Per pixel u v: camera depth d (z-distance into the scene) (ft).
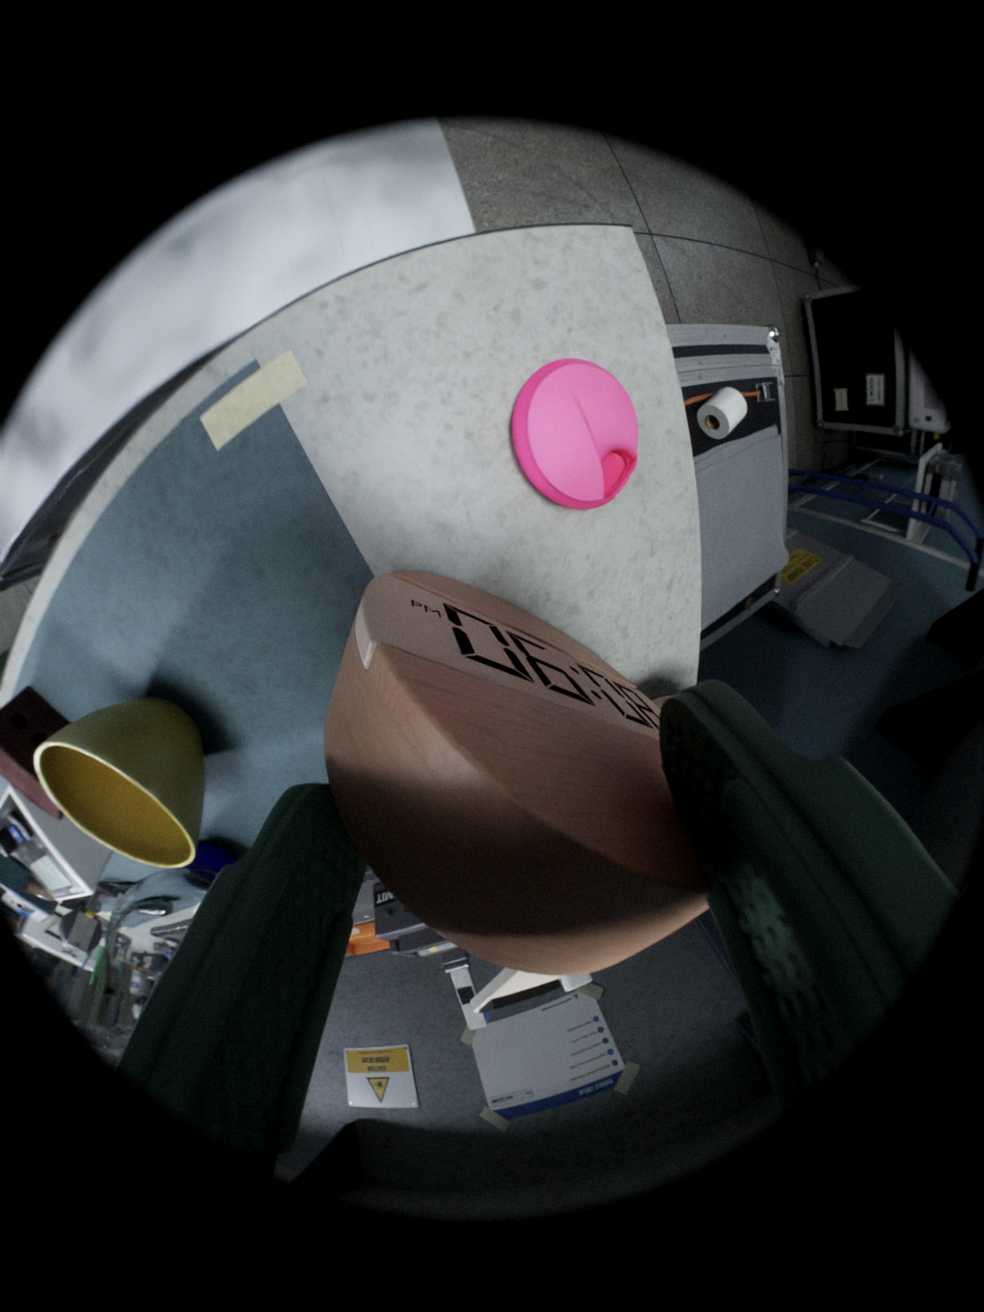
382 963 1.416
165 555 0.328
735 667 2.063
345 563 0.430
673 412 0.408
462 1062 0.882
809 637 1.831
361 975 1.377
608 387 0.325
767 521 1.470
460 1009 1.108
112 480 0.237
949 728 0.564
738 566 1.597
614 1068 0.678
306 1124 0.610
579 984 0.613
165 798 0.299
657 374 0.366
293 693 0.512
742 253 1.449
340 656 0.503
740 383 1.000
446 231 0.252
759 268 1.550
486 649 0.255
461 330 0.295
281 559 0.397
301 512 0.374
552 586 0.540
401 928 0.712
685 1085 0.501
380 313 0.258
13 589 1.414
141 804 0.397
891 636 1.316
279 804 0.182
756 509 1.405
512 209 1.315
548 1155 0.437
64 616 0.282
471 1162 0.459
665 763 0.183
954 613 0.770
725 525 1.415
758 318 2.071
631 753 0.216
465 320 0.287
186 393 0.230
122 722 0.292
